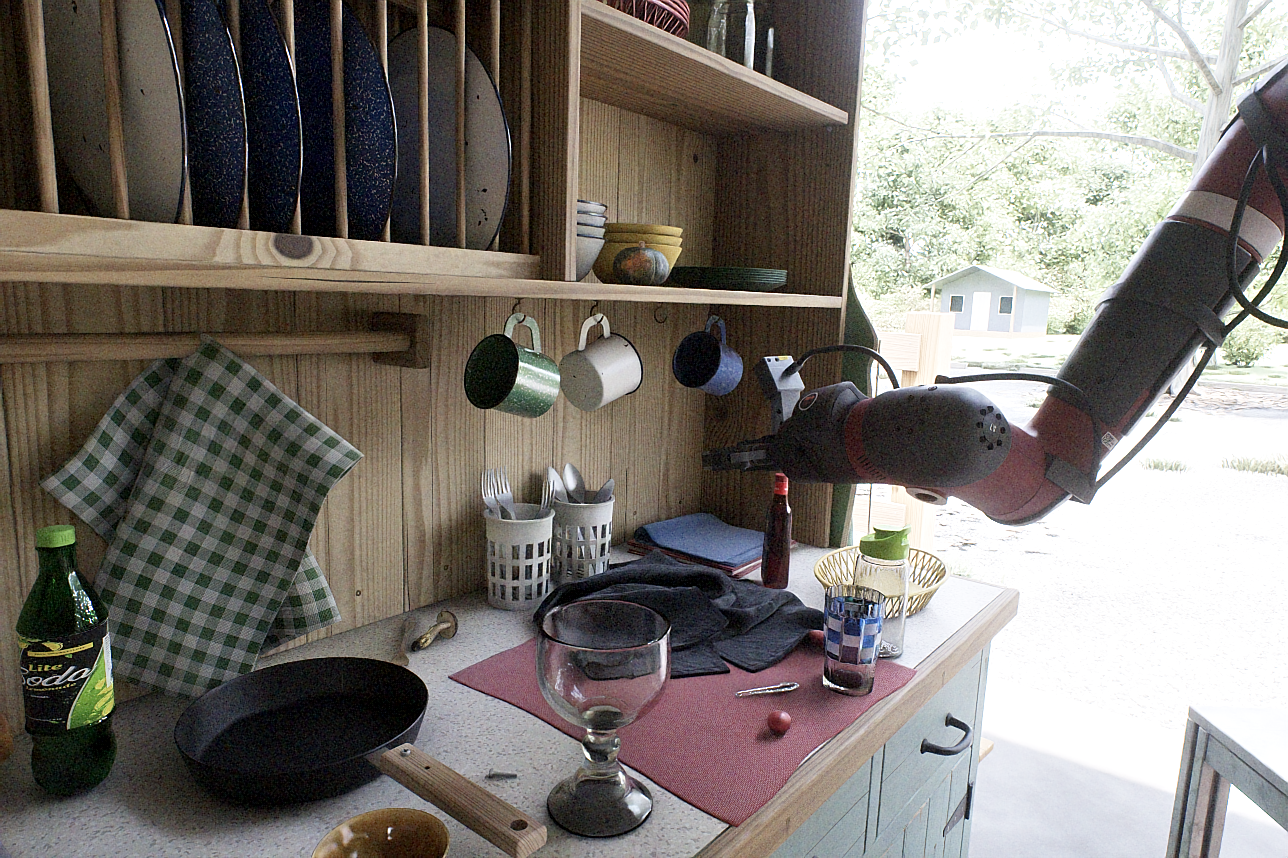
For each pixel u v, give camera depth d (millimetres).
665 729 838
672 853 652
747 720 862
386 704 860
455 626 1028
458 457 1154
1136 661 3239
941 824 1231
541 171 897
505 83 918
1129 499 6110
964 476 696
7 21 709
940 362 3090
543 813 696
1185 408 12395
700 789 737
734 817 699
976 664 1267
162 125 595
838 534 1490
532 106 895
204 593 808
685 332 1531
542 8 871
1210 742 980
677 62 1045
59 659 666
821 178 1410
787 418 881
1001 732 2653
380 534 1070
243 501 817
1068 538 4992
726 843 666
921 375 3117
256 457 810
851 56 1354
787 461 844
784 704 900
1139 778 2417
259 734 797
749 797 728
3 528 754
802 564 1388
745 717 868
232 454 806
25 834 647
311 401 972
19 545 766
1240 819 2236
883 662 1014
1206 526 5395
